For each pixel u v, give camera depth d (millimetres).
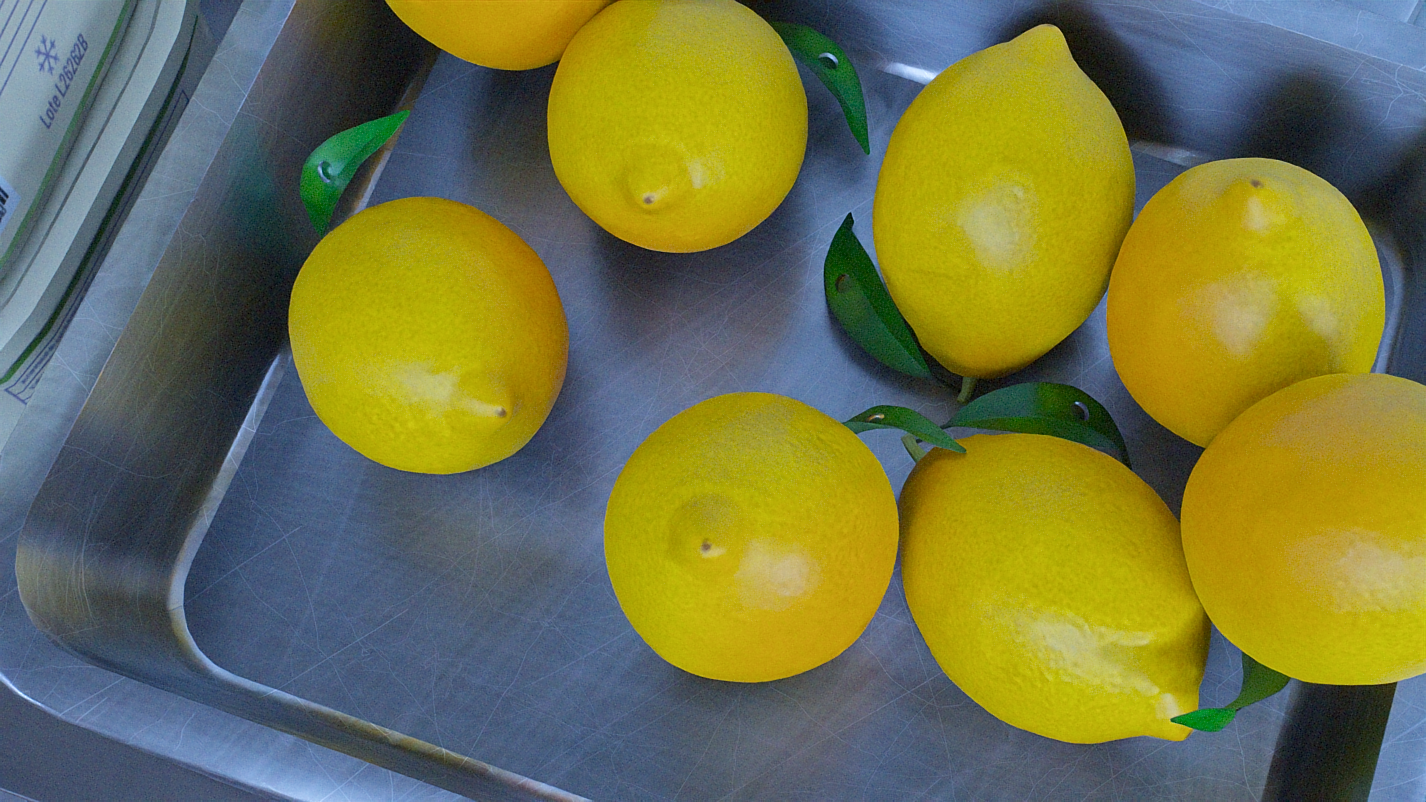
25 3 443
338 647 469
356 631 470
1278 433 378
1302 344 413
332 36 479
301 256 493
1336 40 465
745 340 501
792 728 466
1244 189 407
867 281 488
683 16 455
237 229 461
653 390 495
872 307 490
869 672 471
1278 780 464
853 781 462
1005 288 450
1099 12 483
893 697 469
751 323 502
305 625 470
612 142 442
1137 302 427
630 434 490
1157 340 423
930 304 461
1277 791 463
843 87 503
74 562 431
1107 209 454
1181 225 418
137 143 501
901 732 466
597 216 459
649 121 439
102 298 431
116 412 434
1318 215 413
